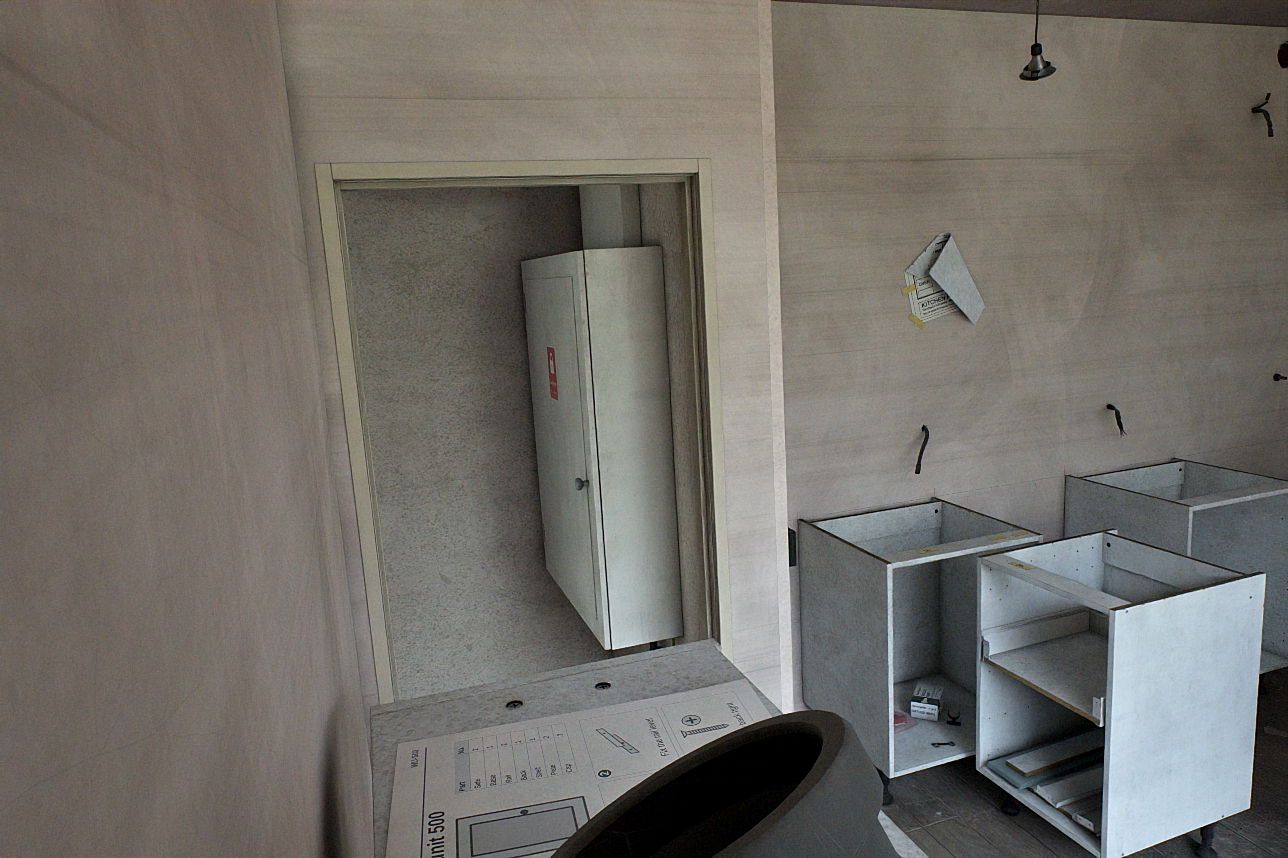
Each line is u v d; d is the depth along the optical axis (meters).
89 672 0.181
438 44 1.557
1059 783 2.608
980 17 3.111
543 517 2.772
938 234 3.184
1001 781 2.678
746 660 1.960
